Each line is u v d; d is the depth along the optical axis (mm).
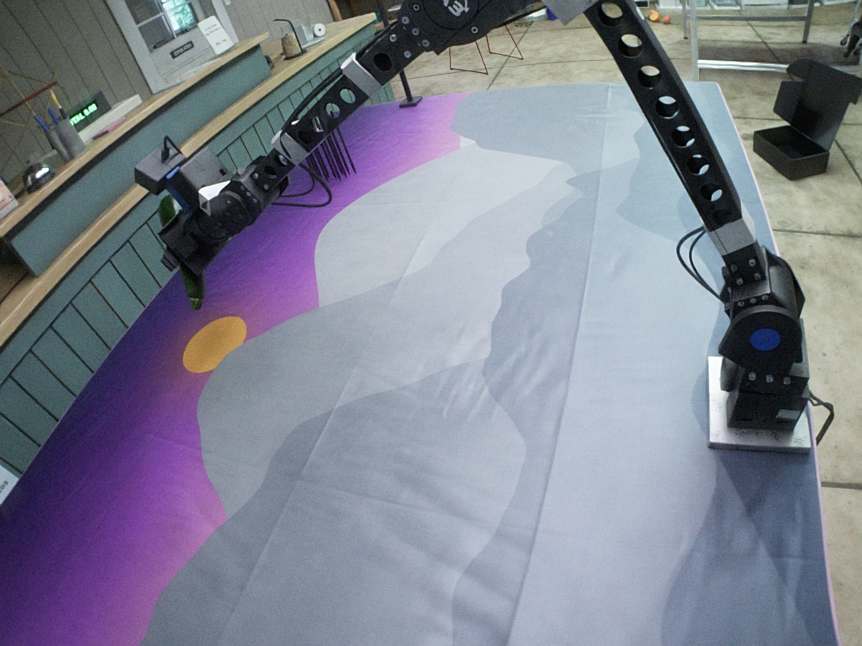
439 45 348
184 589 545
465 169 1103
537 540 499
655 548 454
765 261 405
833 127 1778
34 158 2693
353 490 601
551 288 763
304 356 799
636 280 727
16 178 2492
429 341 750
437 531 536
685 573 426
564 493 529
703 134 330
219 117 1432
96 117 1268
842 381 1218
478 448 600
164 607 530
